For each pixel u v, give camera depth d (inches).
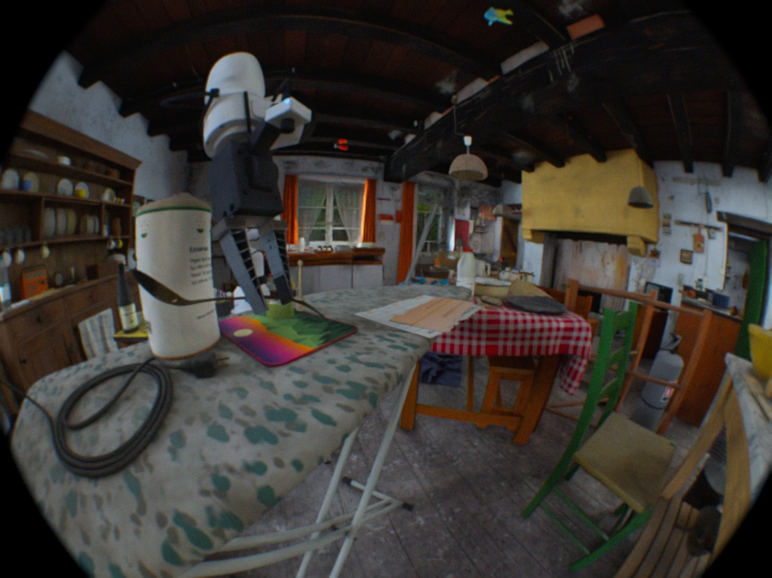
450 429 47.80
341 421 7.42
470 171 85.77
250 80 6.83
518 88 45.57
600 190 93.44
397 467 37.24
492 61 47.96
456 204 188.55
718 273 37.02
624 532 7.59
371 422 49.91
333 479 16.24
